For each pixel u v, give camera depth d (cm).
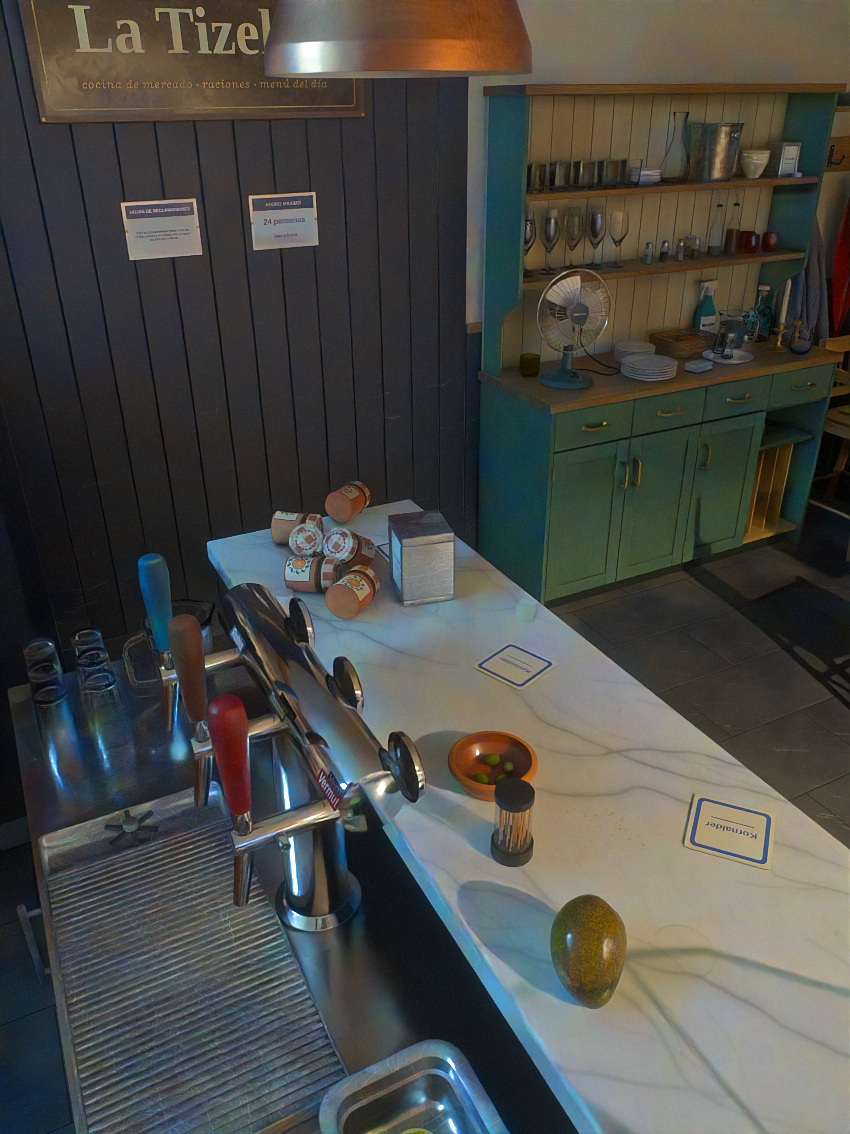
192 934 110.2
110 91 252.3
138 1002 104.3
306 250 299.1
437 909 95.2
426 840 100.3
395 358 331.2
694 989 83.2
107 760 143.5
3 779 225.5
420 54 48.5
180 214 275.7
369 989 105.9
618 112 327.4
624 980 84.1
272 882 120.7
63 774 140.6
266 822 81.3
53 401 282.2
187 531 321.9
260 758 143.5
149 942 111.7
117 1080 94.1
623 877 95.2
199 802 95.0
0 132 246.3
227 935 110.1
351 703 95.4
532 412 322.0
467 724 118.9
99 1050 97.1
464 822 102.7
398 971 108.1
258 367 308.4
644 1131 71.8
